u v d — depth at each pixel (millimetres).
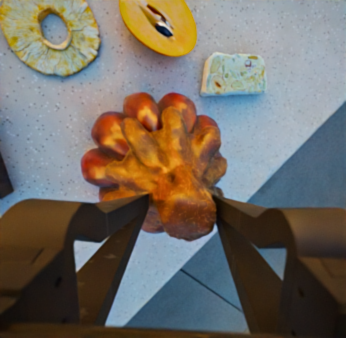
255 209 78
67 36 179
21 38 170
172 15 179
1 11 163
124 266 85
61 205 52
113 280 74
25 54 174
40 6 168
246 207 82
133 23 172
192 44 191
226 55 217
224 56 216
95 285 72
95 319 63
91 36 185
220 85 224
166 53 186
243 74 228
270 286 72
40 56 177
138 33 175
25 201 54
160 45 183
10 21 166
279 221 51
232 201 97
